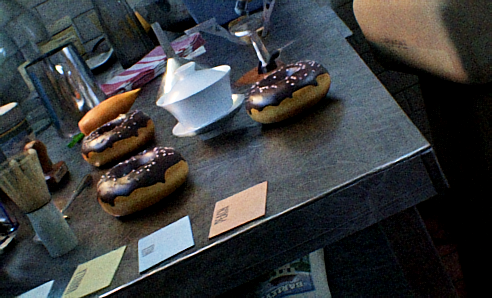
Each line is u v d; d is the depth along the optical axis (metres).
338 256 2.309
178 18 1.995
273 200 0.803
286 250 0.777
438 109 1.324
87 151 1.207
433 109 1.341
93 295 0.797
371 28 1.300
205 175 0.967
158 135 1.237
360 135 0.853
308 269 2.123
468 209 1.362
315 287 2.053
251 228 0.771
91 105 1.515
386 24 1.240
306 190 0.788
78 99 1.468
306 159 0.862
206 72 1.082
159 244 0.830
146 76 1.649
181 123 1.094
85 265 0.874
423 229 0.788
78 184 1.195
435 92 1.310
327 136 0.895
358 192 0.764
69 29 2.326
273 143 0.958
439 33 1.102
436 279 0.802
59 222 0.941
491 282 1.375
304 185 0.801
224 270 0.781
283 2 1.770
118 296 0.786
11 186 0.950
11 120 1.284
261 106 1.003
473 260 1.408
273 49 1.285
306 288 2.056
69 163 1.340
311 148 0.885
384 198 0.766
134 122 1.204
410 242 0.791
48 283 0.876
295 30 1.459
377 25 1.273
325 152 0.855
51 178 1.219
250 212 0.796
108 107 1.396
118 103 1.399
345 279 2.178
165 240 0.833
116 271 0.825
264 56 1.266
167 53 1.397
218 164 0.982
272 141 0.966
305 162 0.856
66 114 1.509
